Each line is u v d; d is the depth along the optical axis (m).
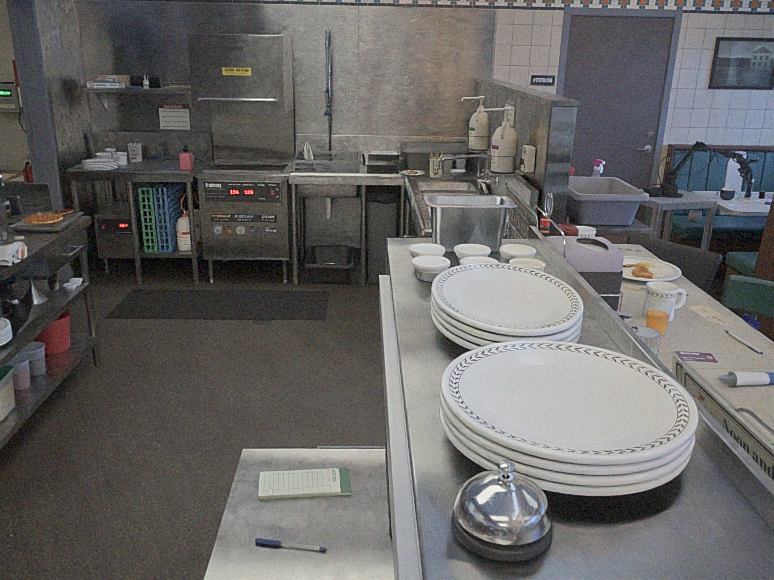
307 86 5.608
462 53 5.554
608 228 3.641
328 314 4.852
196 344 4.329
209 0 5.372
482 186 4.726
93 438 3.287
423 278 1.200
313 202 5.933
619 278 1.798
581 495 0.635
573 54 5.591
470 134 4.826
